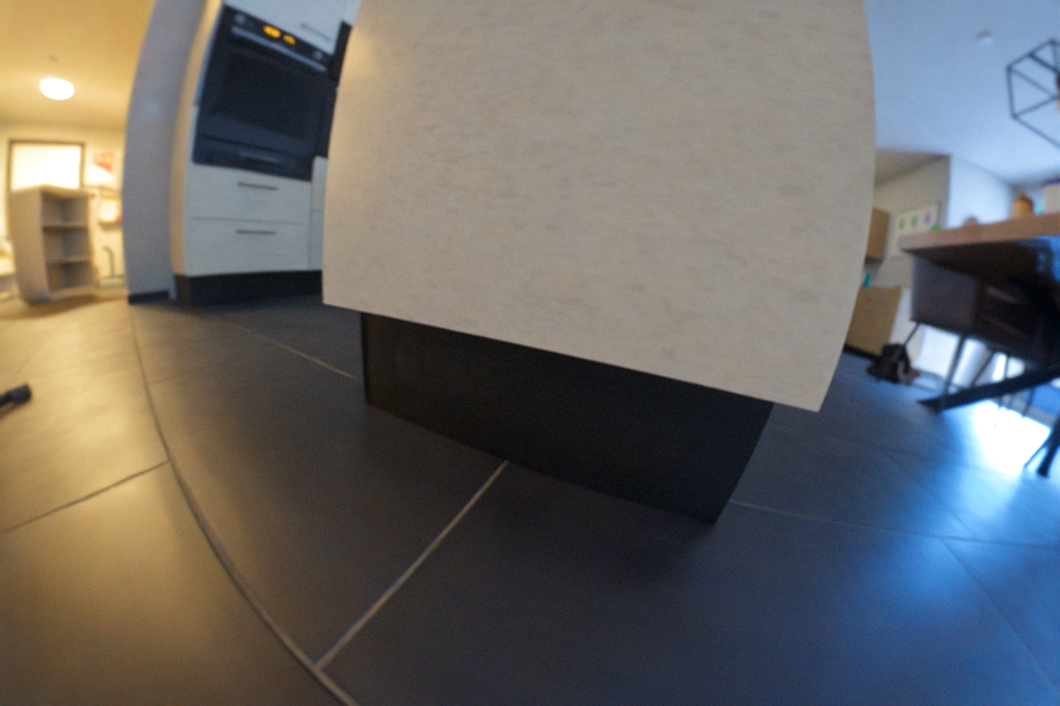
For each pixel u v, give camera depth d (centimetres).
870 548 17.8
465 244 26.1
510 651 13.4
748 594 16.5
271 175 102.0
